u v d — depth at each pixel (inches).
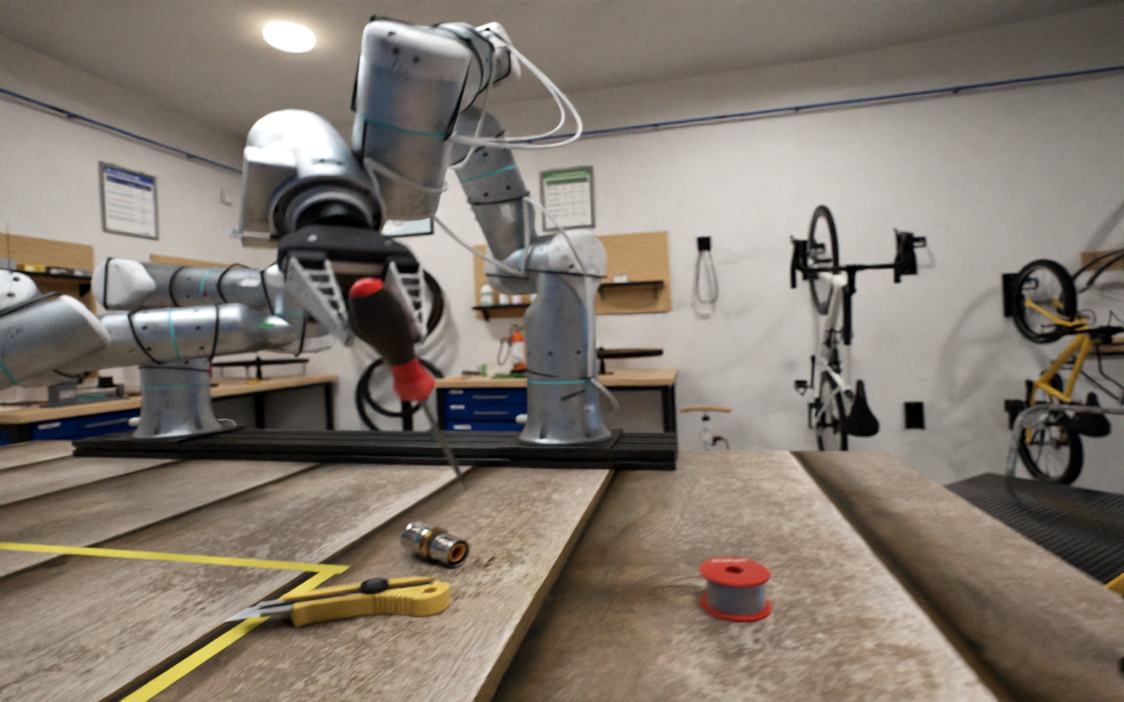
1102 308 114.86
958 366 121.42
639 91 137.65
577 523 25.84
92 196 122.19
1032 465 113.48
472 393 122.37
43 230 112.74
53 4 98.10
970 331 120.76
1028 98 117.55
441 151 22.74
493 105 147.09
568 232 37.30
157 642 16.55
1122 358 114.14
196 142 148.57
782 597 17.96
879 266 91.77
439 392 123.62
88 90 122.51
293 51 113.15
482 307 142.10
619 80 135.25
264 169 17.63
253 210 18.44
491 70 29.37
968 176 120.45
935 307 122.37
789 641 15.42
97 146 123.74
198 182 148.64
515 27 110.24
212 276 40.92
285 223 18.86
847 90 126.10
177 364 45.46
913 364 123.59
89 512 30.12
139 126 133.37
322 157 19.27
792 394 129.93
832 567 20.05
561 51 120.32
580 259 36.11
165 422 44.88
